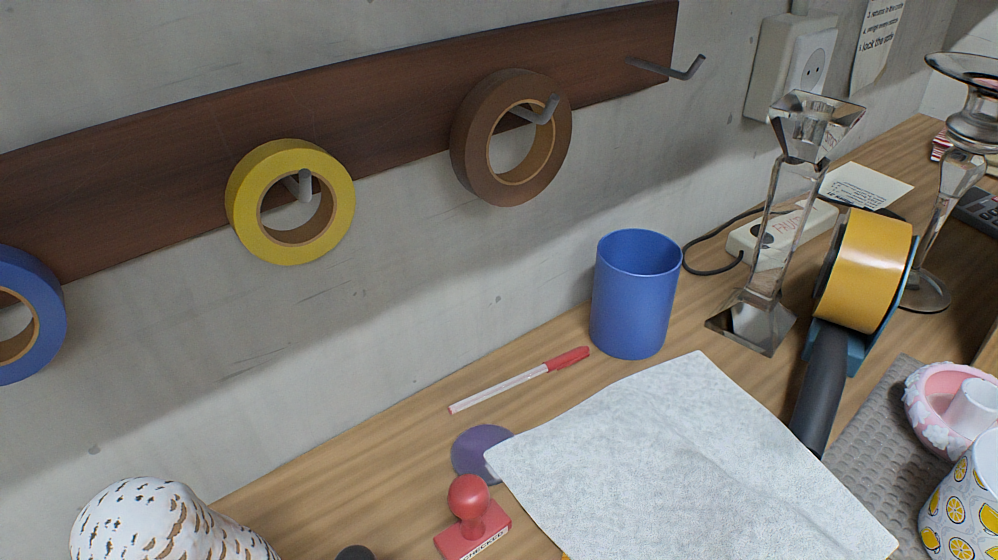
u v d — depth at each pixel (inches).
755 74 22.74
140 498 8.58
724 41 20.77
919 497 15.33
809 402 16.46
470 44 13.45
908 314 21.84
